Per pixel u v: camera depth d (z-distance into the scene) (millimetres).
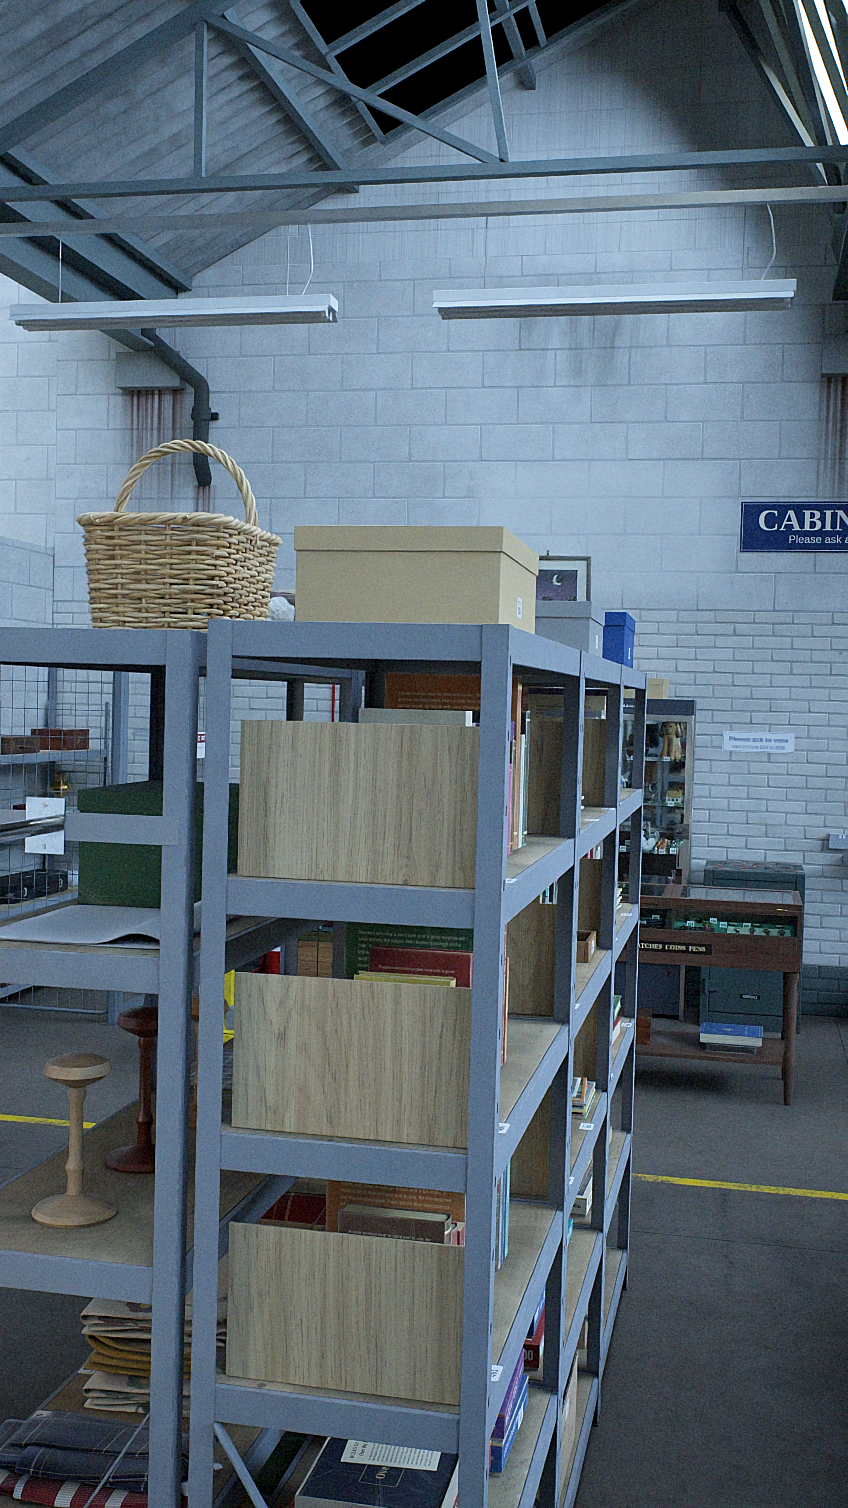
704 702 8991
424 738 2033
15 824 2009
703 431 8947
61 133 7440
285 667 2494
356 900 2024
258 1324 2110
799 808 8891
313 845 2071
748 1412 3858
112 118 7465
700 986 8503
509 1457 2621
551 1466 2902
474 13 8019
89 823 2100
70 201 7926
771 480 8869
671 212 8947
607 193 9024
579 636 3222
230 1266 2116
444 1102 2042
